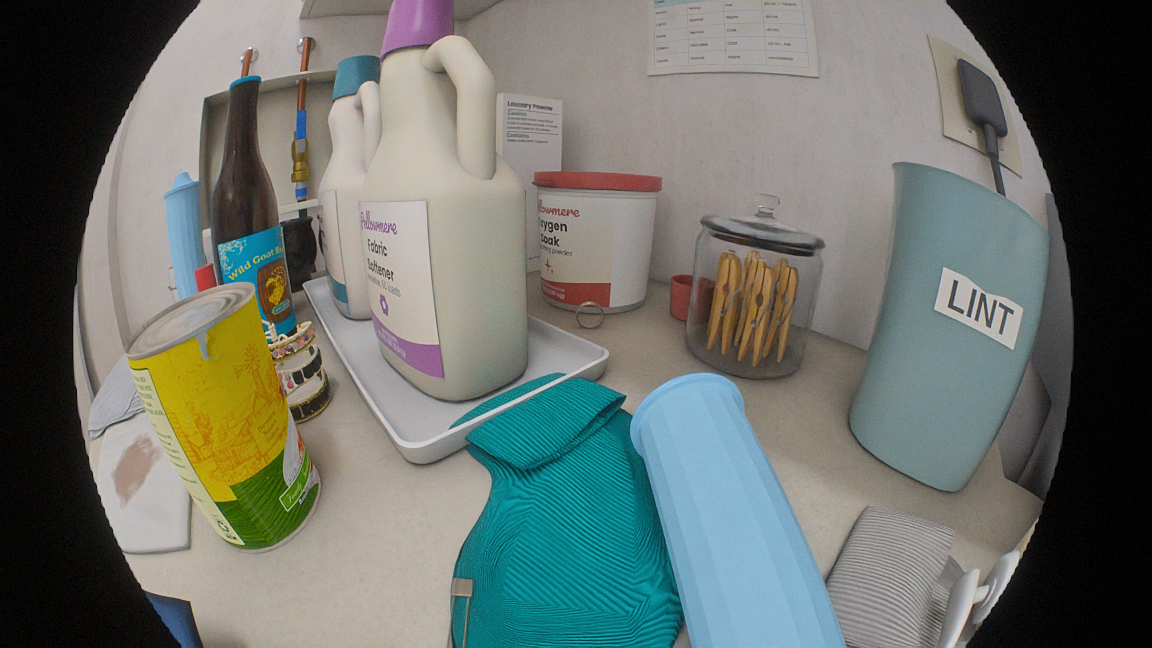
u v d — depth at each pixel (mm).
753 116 323
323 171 536
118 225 214
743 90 318
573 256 342
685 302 345
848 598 86
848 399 228
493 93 165
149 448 120
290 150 473
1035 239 54
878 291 284
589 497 158
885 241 265
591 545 134
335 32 424
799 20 231
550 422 193
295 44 379
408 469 172
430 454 170
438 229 174
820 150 285
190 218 198
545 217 348
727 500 98
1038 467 81
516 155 419
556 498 157
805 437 195
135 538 52
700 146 382
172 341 68
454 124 190
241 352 99
